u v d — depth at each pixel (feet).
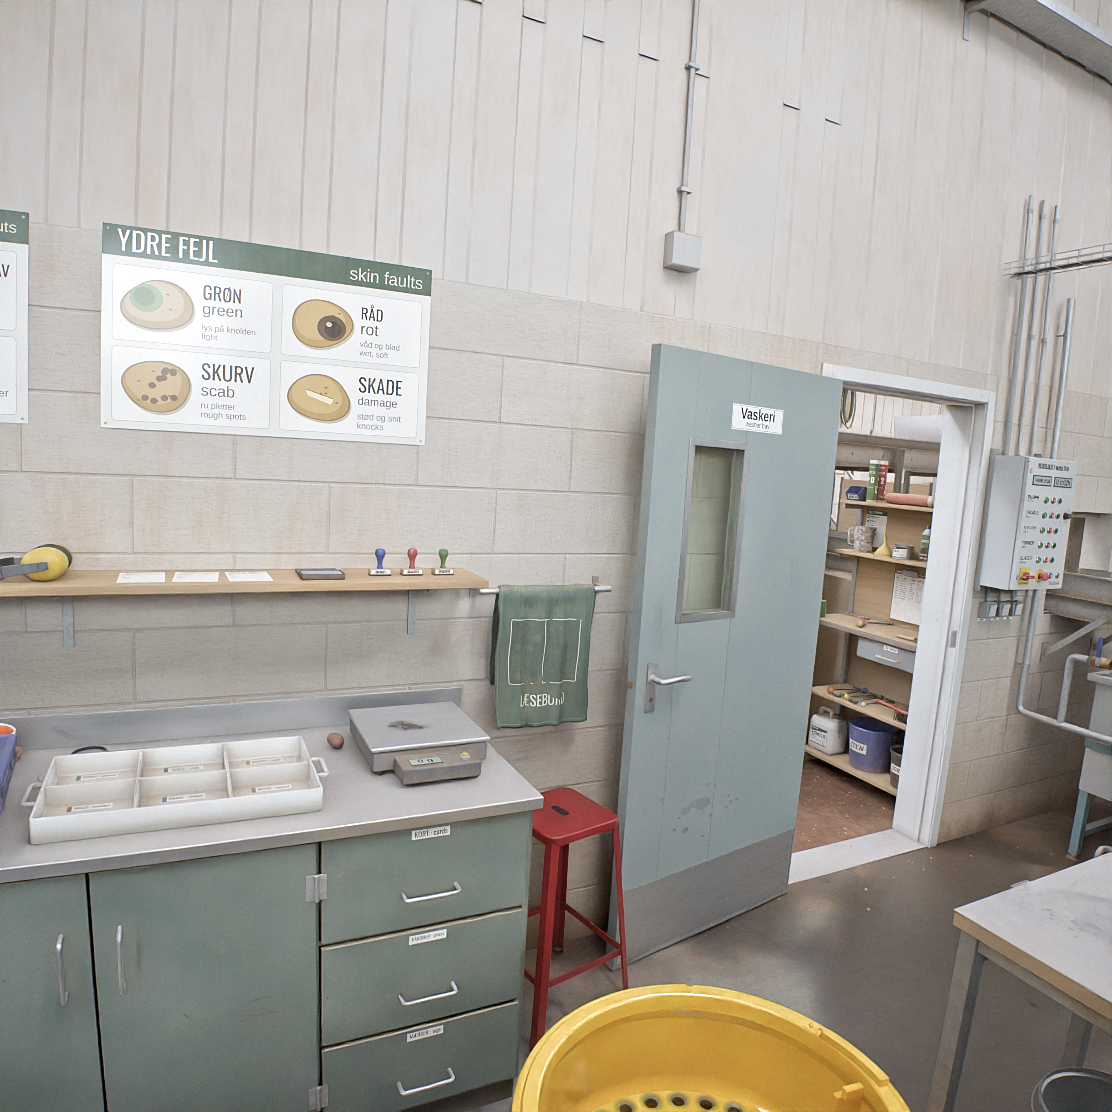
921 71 9.445
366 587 6.508
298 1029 5.455
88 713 6.330
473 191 7.204
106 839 4.891
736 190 8.476
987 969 8.665
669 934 8.847
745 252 8.644
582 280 7.848
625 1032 4.548
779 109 8.577
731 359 8.110
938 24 9.471
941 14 9.473
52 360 5.925
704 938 9.115
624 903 8.318
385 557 7.347
